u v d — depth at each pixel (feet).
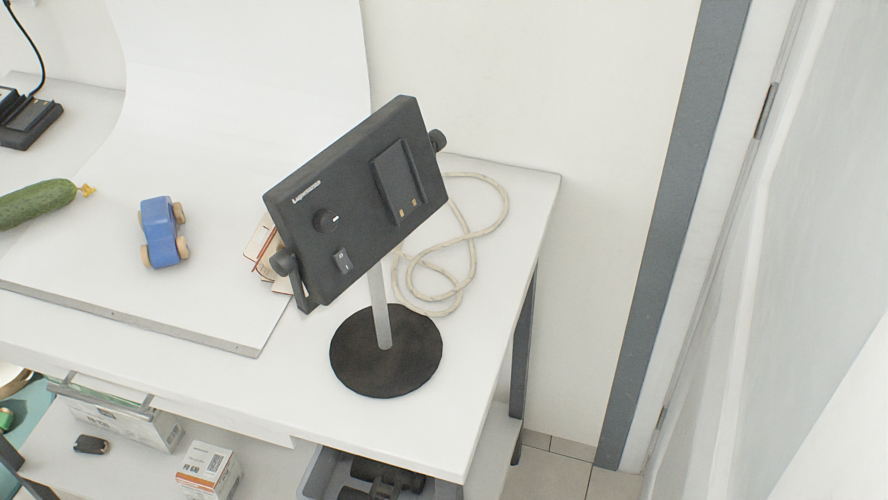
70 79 4.734
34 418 6.503
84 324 3.524
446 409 3.190
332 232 2.584
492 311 3.505
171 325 3.496
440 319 3.485
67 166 4.224
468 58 3.731
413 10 3.630
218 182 4.091
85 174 4.165
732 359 2.741
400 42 3.785
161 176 4.135
